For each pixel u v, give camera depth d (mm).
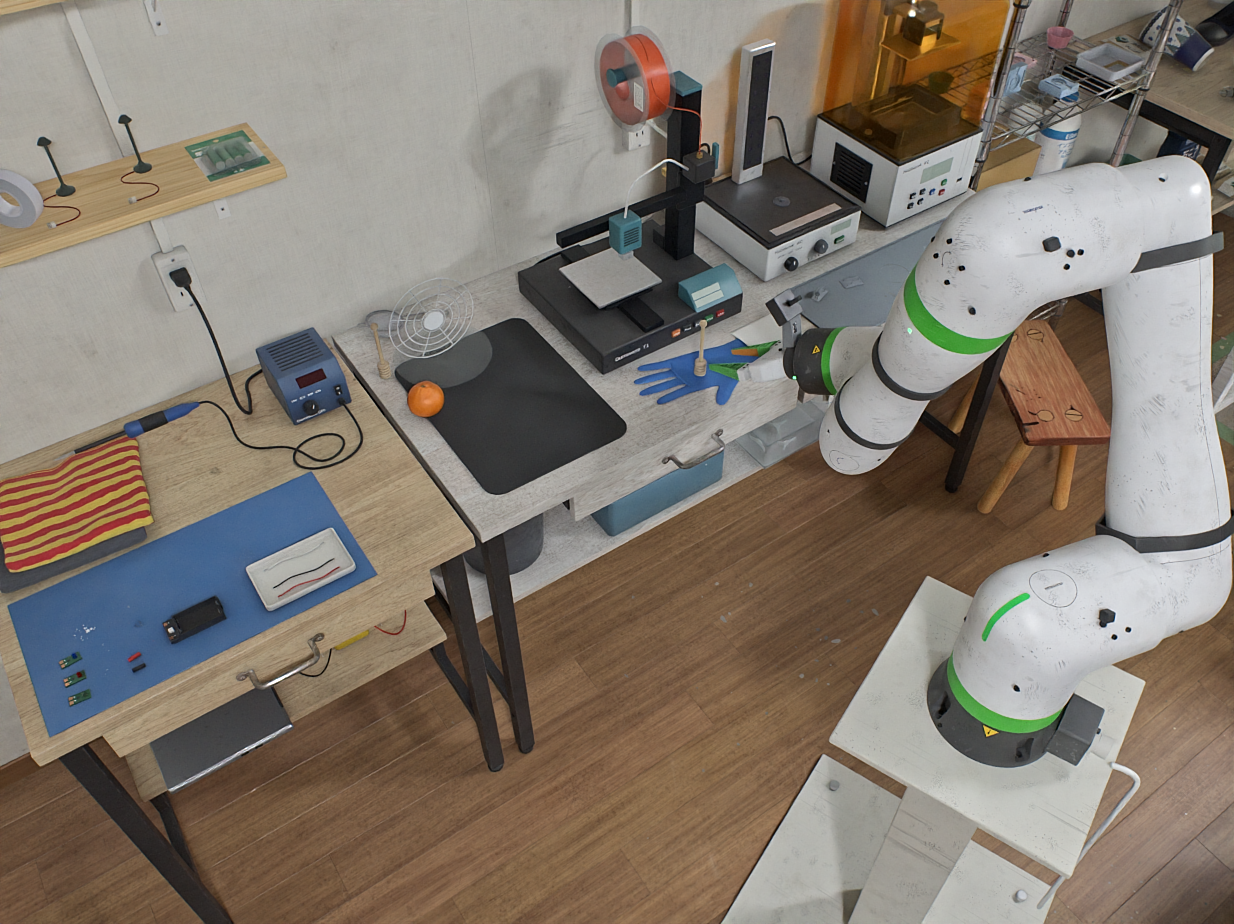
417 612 1977
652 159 1973
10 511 1464
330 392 1617
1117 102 2526
